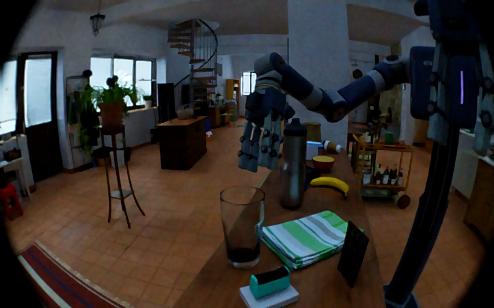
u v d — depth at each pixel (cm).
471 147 236.1
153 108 608.0
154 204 280.3
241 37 730.8
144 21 489.6
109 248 181.0
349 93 77.3
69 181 324.7
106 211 248.3
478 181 170.9
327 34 137.4
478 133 13.8
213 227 237.8
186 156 408.3
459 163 258.8
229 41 737.6
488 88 12.4
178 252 192.3
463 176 243.5
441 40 17.7
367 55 880.6
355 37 649.0
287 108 60.0
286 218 66.5
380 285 36.3
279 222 64.5
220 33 704.8
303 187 71.4
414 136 602.1
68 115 339.1
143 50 534.8
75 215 225.1
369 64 966.9
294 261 44.8
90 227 208.1
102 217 233.2
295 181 69.3
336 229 56.9
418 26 399.1
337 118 78.6
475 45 14.0
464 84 50.3
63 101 329.1
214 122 847.2
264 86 54.5
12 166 197.3
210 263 46.9
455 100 54.6
